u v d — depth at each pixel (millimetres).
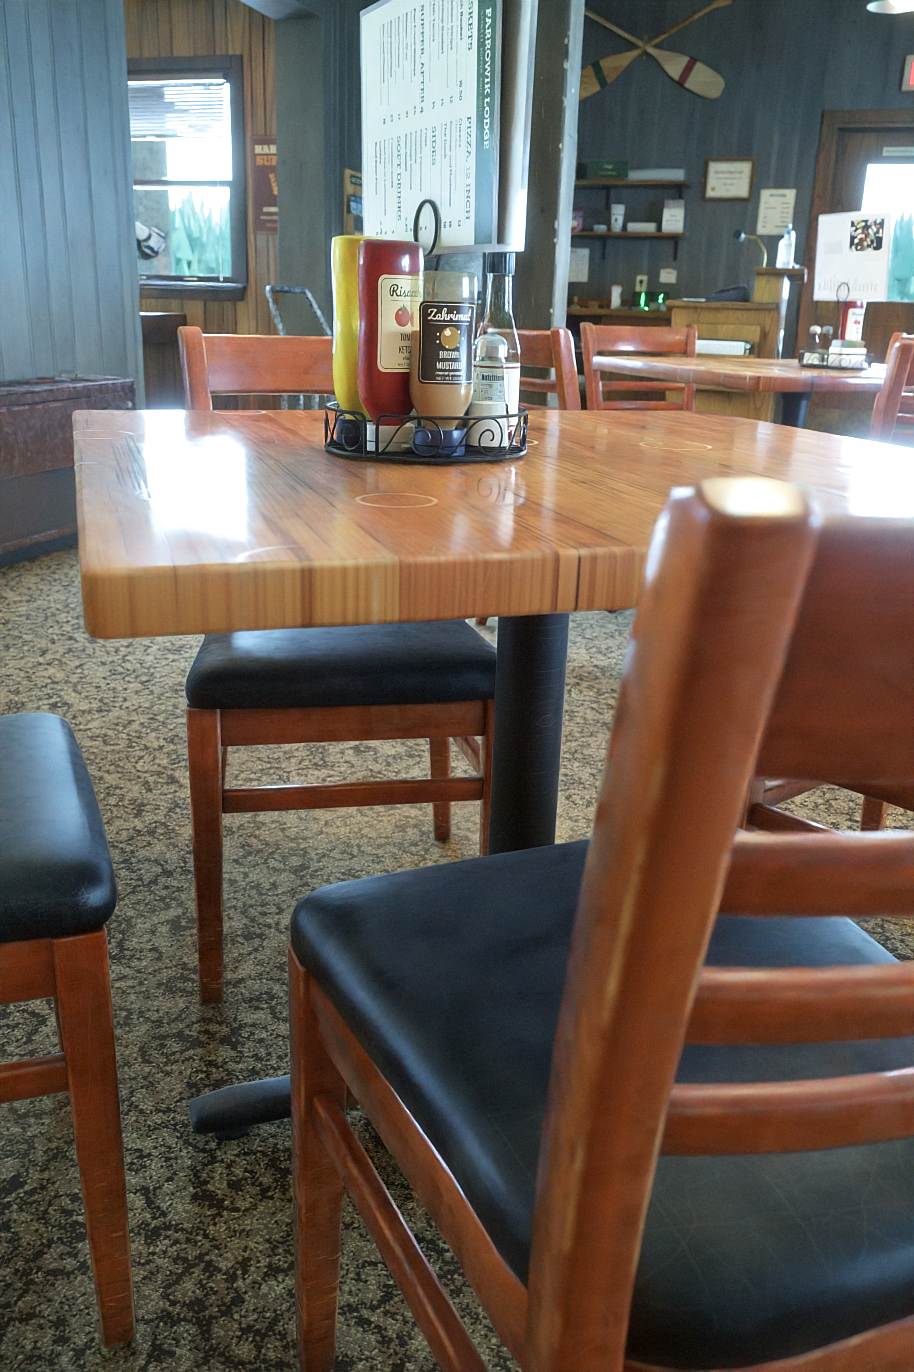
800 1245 536
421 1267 717
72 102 4268
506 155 913
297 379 1723
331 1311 952
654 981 375
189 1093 1315
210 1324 1020
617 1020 385
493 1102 622
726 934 786
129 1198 1159
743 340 5714
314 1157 888
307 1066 857
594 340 3849
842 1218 550
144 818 2003
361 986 740
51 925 850
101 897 864
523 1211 561
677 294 7811
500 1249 574
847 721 335
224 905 1725
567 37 3798
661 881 349
